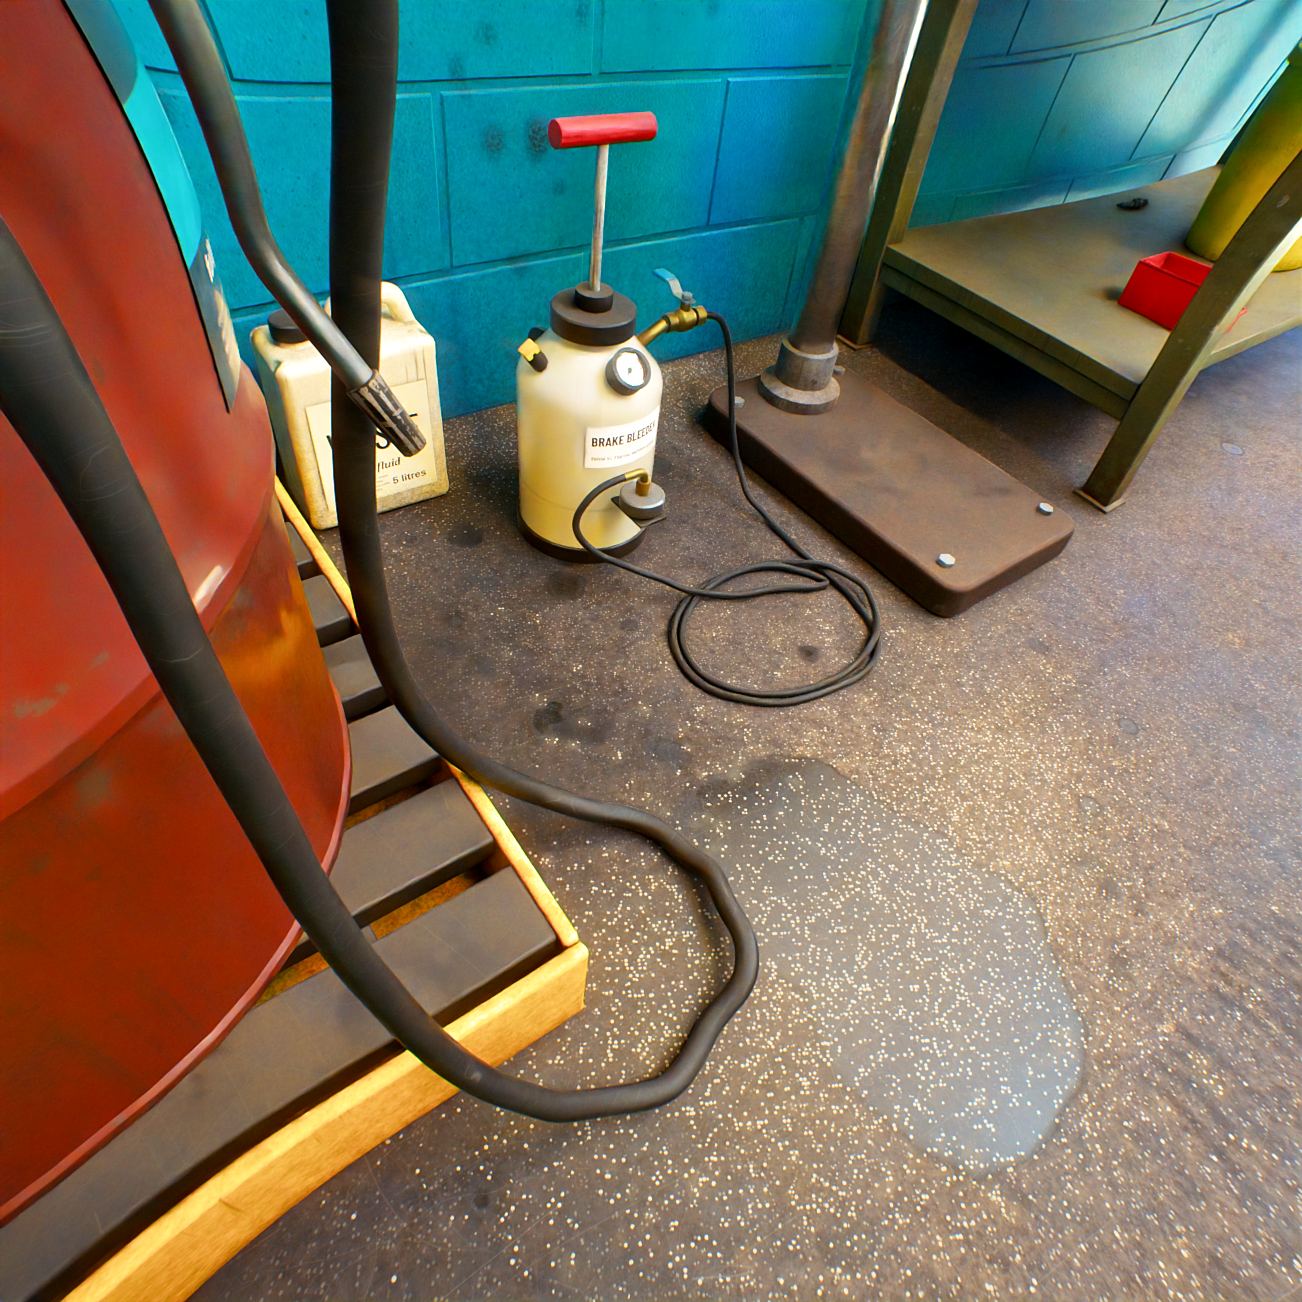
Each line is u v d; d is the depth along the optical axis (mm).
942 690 973
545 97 1008
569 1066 643
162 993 447
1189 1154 652
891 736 915
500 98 975
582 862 766
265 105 842
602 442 926
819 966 723
